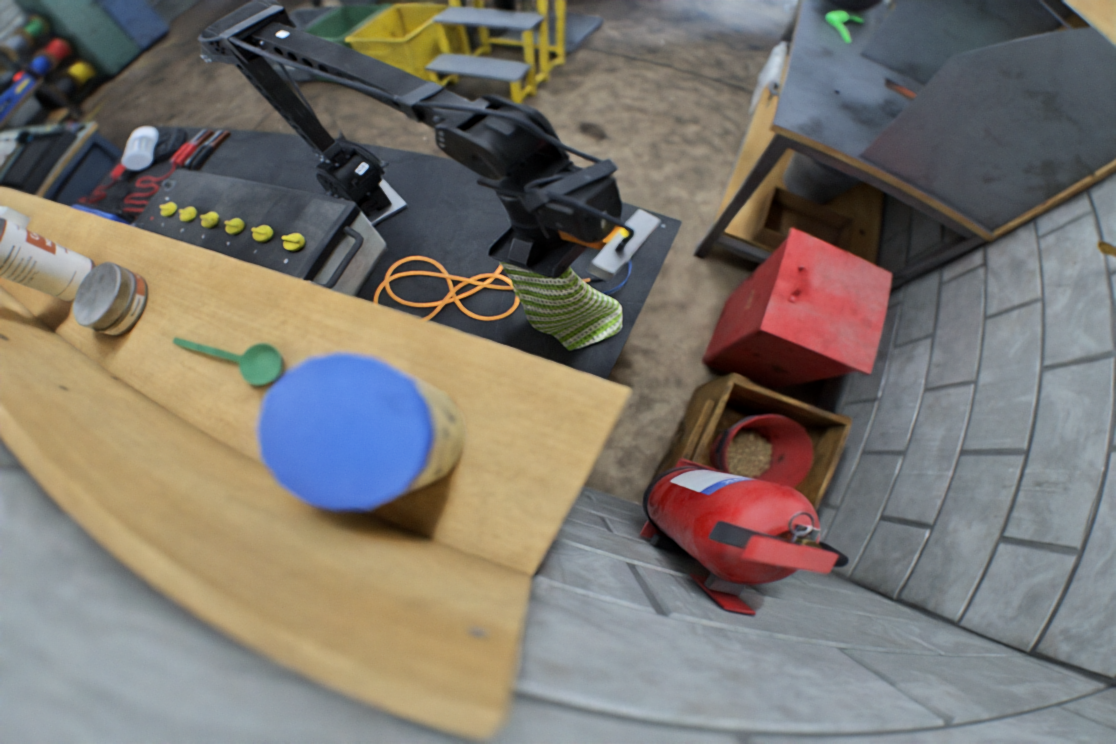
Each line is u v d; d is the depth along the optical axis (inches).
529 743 4.99
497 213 34.11
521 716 5.80
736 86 74.15
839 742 5.64
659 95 73.32
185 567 5.15
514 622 8.24
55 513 5.11
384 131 72.45
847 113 33.83
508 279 32.71
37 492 5.21
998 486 23.70
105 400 10.22
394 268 33.41
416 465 8.62
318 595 6.40
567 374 13.00
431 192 34.62
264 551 7.10
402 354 13.18
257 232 25.08
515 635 7.59
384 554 9.65
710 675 9.24
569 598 13.31
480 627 7.49
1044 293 24.22
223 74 79.99
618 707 6.91
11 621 2.21
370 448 8.69
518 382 12.98
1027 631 13.69
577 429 12.72
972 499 25.88
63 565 4.06
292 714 3.92
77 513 5.11
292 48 12.54
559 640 9.70
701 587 19.86
